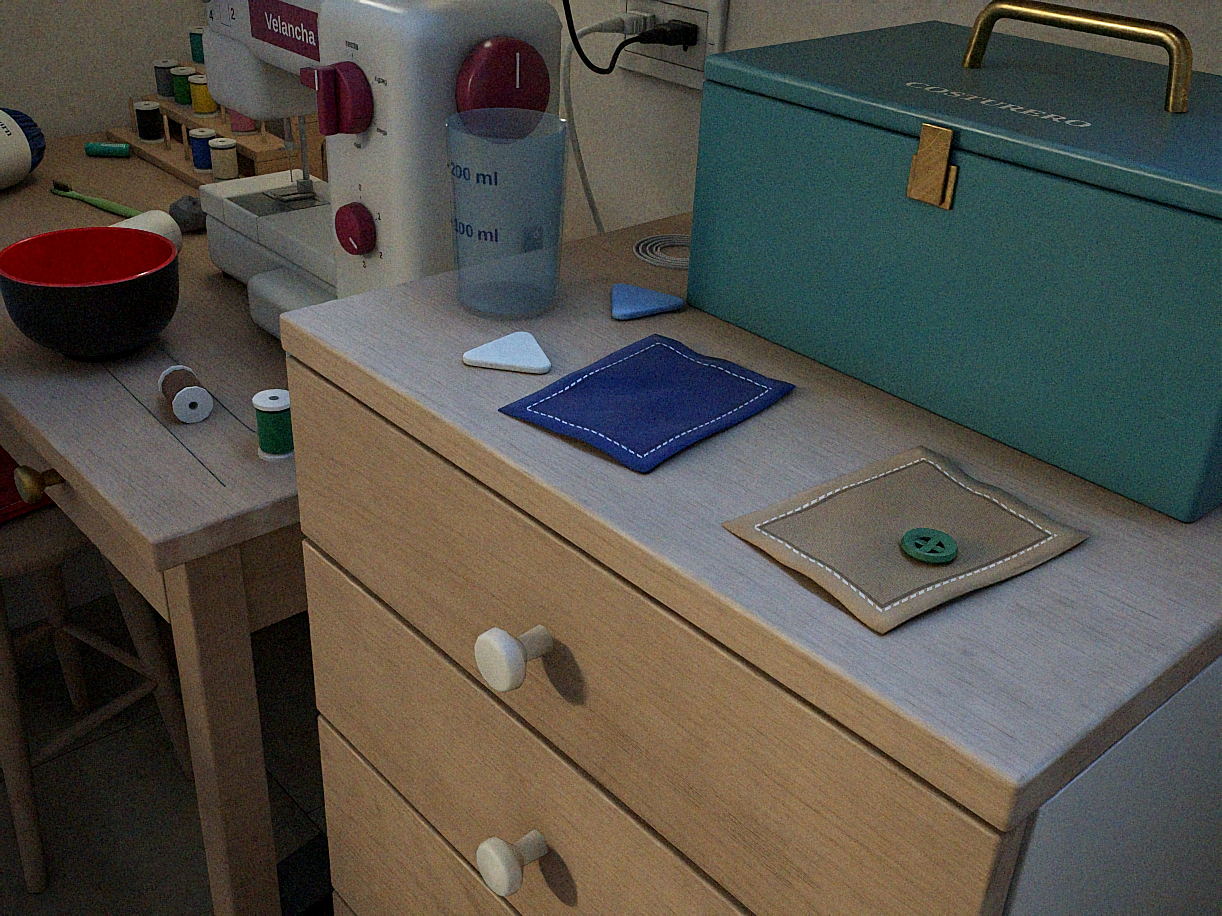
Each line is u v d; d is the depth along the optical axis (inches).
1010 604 18.52
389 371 24.49
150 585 34.59
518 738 24.38
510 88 32.13
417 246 33.60
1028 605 18.52
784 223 25.26
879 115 22.82
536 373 24.63
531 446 22.09
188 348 39.81
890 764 16.87
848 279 24.46
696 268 27.55
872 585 18.54
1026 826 16.35
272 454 33.82
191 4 62.15
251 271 42.76
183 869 58.64
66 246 39.95
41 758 55.66
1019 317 21.88
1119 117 22.19
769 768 18.79
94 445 34.14
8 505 51.90
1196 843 22.90
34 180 53.74
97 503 32.58
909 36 28.15
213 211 43.62
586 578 20.97
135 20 60.68
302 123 42.34
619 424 22.60
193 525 30.90
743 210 26.00
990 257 21.96
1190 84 24.81
